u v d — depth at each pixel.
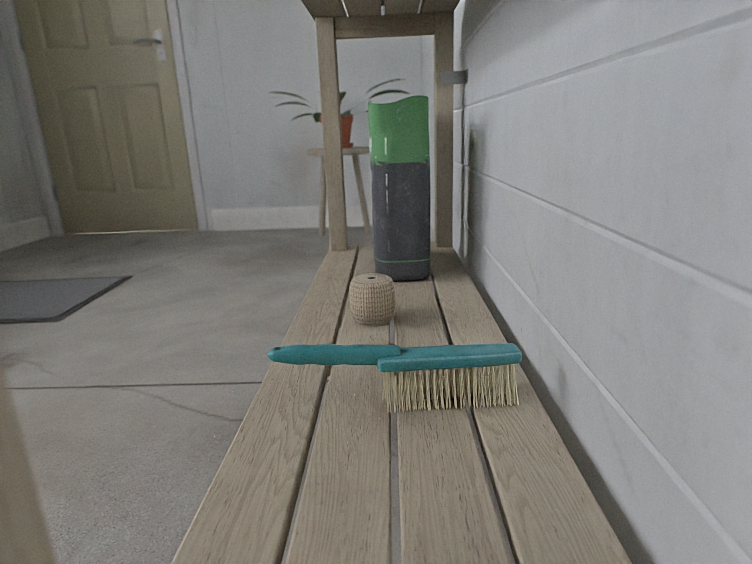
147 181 2.874
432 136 2.142
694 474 0.322
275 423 0.542
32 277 2.055
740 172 0.271
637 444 0.398
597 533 0.380
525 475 0.446
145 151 2.826
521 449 0.482
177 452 0.867
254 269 2.041
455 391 0.556
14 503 0.154
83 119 2.782
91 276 2.034
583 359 0.505
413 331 0.775
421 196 0.976
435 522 0.397
